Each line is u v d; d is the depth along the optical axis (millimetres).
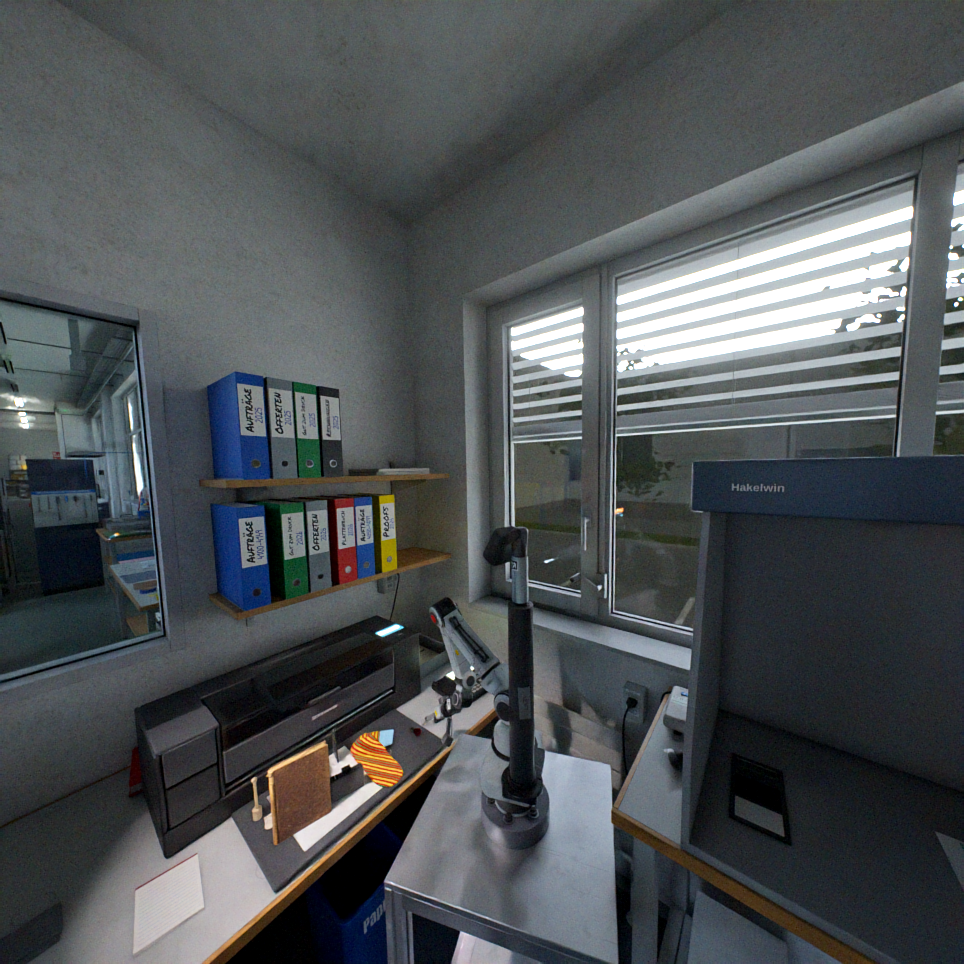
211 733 895
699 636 709
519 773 735
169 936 703
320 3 969
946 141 890
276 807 849
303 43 1059
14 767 951
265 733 994
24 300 957
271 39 1048
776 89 951
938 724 799
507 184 1480
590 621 1584
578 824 856
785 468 556
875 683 856
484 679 873
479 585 1858
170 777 836
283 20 1004
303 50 1076
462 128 1332
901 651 826
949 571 773
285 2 966
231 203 1274
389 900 746
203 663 1263
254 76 1145
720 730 979
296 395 1189
